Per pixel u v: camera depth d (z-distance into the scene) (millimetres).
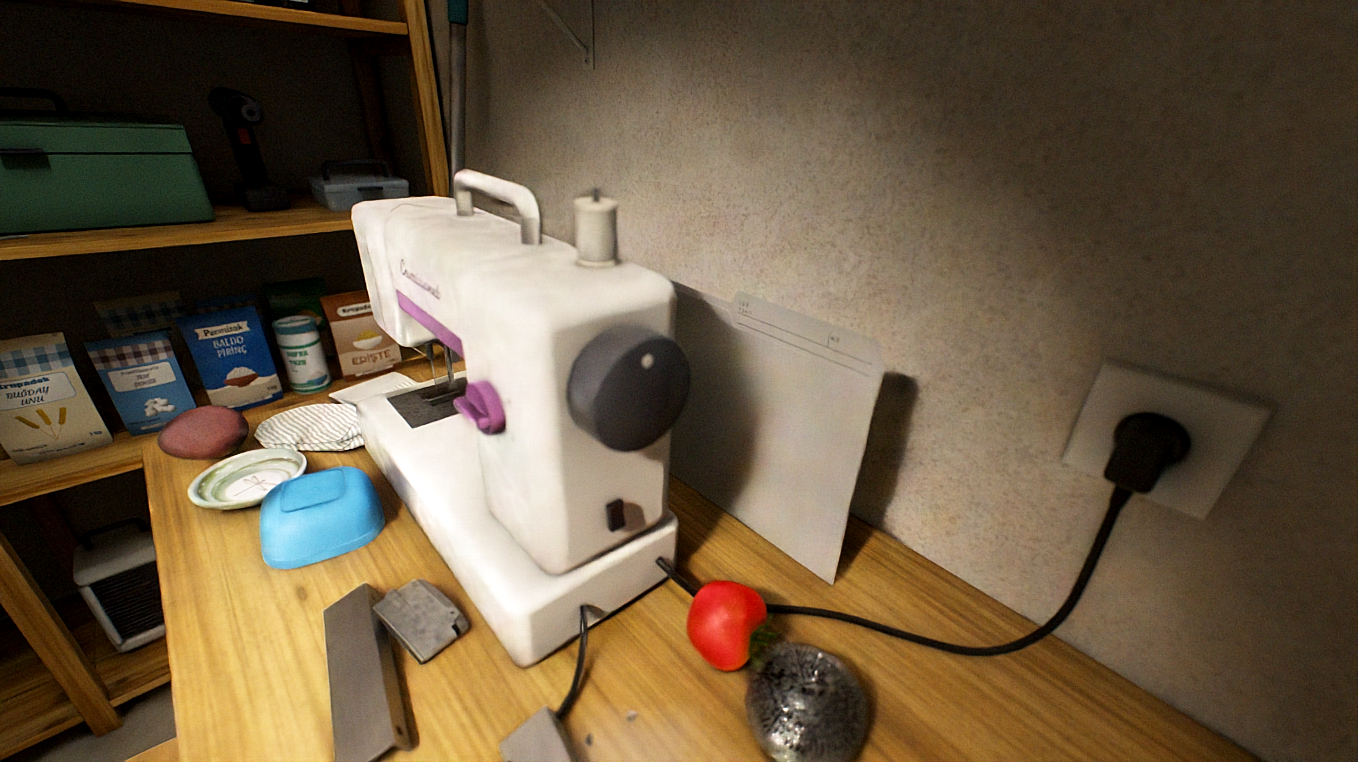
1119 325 393
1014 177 414
